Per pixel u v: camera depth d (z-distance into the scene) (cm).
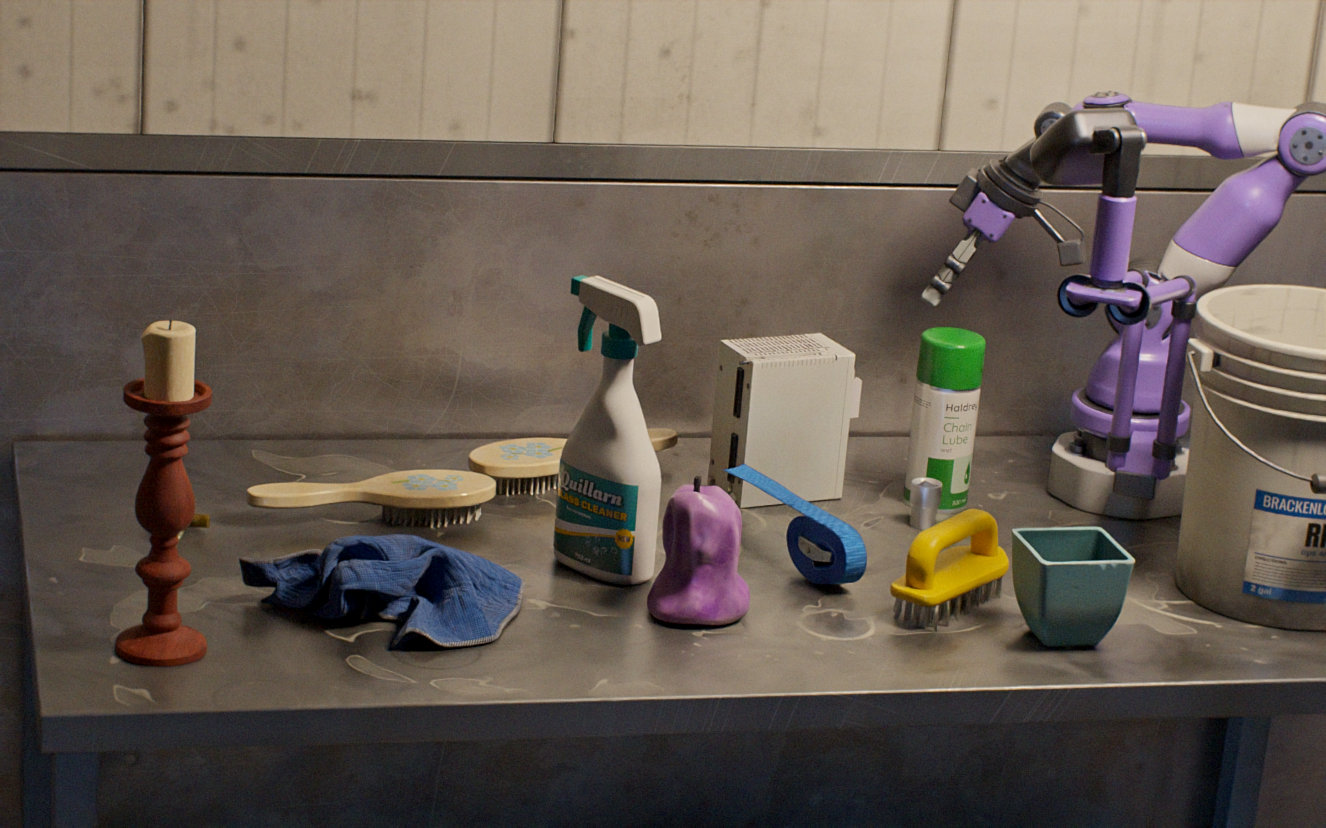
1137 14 312.0
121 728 239.5
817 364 293.4
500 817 324.9
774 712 253.2
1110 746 340.5
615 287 269.0
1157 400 299.8
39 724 238.0
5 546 301.5
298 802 318.5
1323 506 271.3
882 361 318.0
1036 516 299.6
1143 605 278.8
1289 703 265.3
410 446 304.6
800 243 311.4
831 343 298.0
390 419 306.9
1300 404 268.5
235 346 300.4
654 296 309.4
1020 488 307.2
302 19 291.3
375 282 301.8
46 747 238.5
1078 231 318.5
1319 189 323.5
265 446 301.2
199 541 275.3
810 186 309.7
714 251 309.4
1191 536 280.1
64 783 241.2
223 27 289.7
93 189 291.8
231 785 316.0
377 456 301.0
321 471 295.6
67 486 286.1
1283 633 274.9
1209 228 294.2
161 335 240.8
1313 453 269.7
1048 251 318.5
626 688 251.3
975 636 268.3
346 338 303.0
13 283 293.0
